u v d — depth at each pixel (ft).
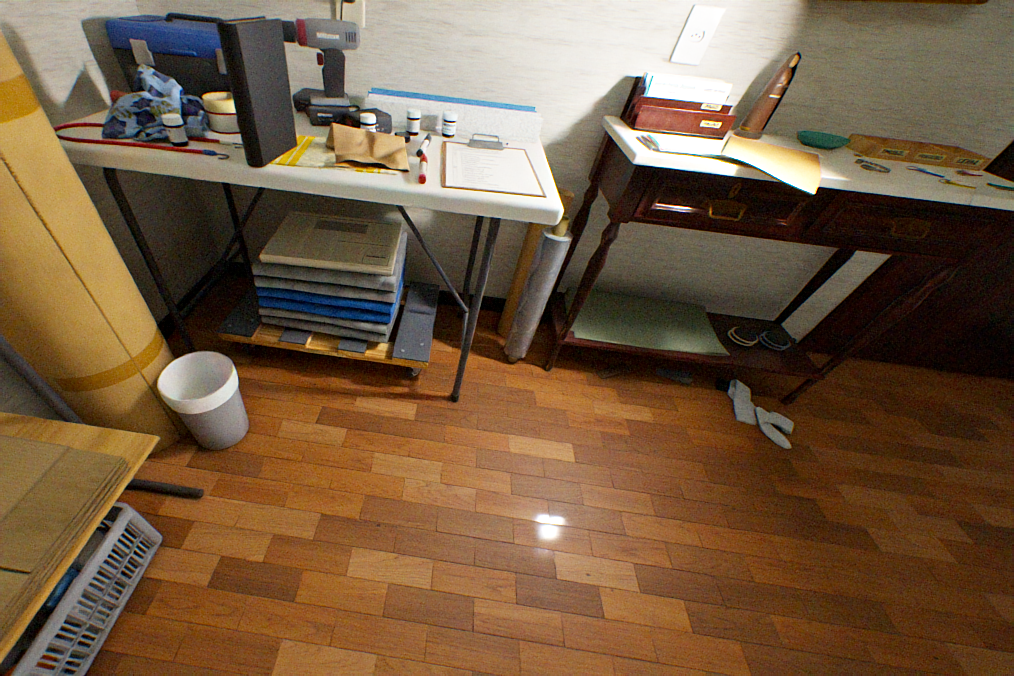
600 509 3.674
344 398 4.381
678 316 4.918
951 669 2.972
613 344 4.560
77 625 2.726
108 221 3.802
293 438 3.966
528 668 2.779
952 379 5.437
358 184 2.694
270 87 2.585
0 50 1.941
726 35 3.392
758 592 3.259
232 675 2.630
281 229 4.119
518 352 4.762
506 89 3.864
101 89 3.532
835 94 3.577
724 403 4.775
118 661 2.637
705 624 3.061
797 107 3.677
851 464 4.268
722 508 3.777
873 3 3.152
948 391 5.251
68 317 2.599
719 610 3.140
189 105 3.079
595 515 3.629
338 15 3.604
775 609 3.176
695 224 3.395
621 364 4.996
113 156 2.765
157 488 3.432
